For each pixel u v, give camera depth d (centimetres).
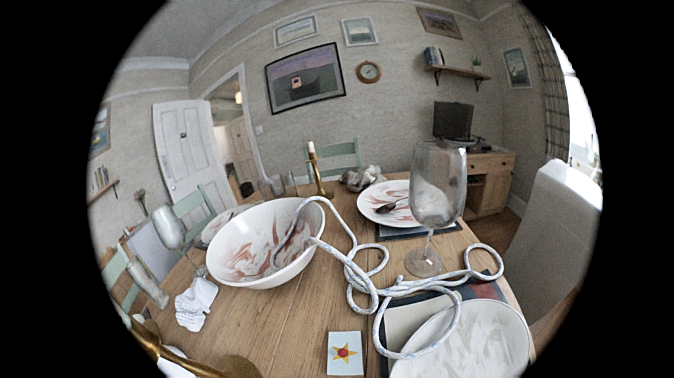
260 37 91.0
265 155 150.3
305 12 77.4
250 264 26.1
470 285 14.8
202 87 114.1
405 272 22.3
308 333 14.4
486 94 92.6
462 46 74.5
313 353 11.3
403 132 127.8
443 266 20.8
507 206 112.0
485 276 13.8
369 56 100.7
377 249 29.0
